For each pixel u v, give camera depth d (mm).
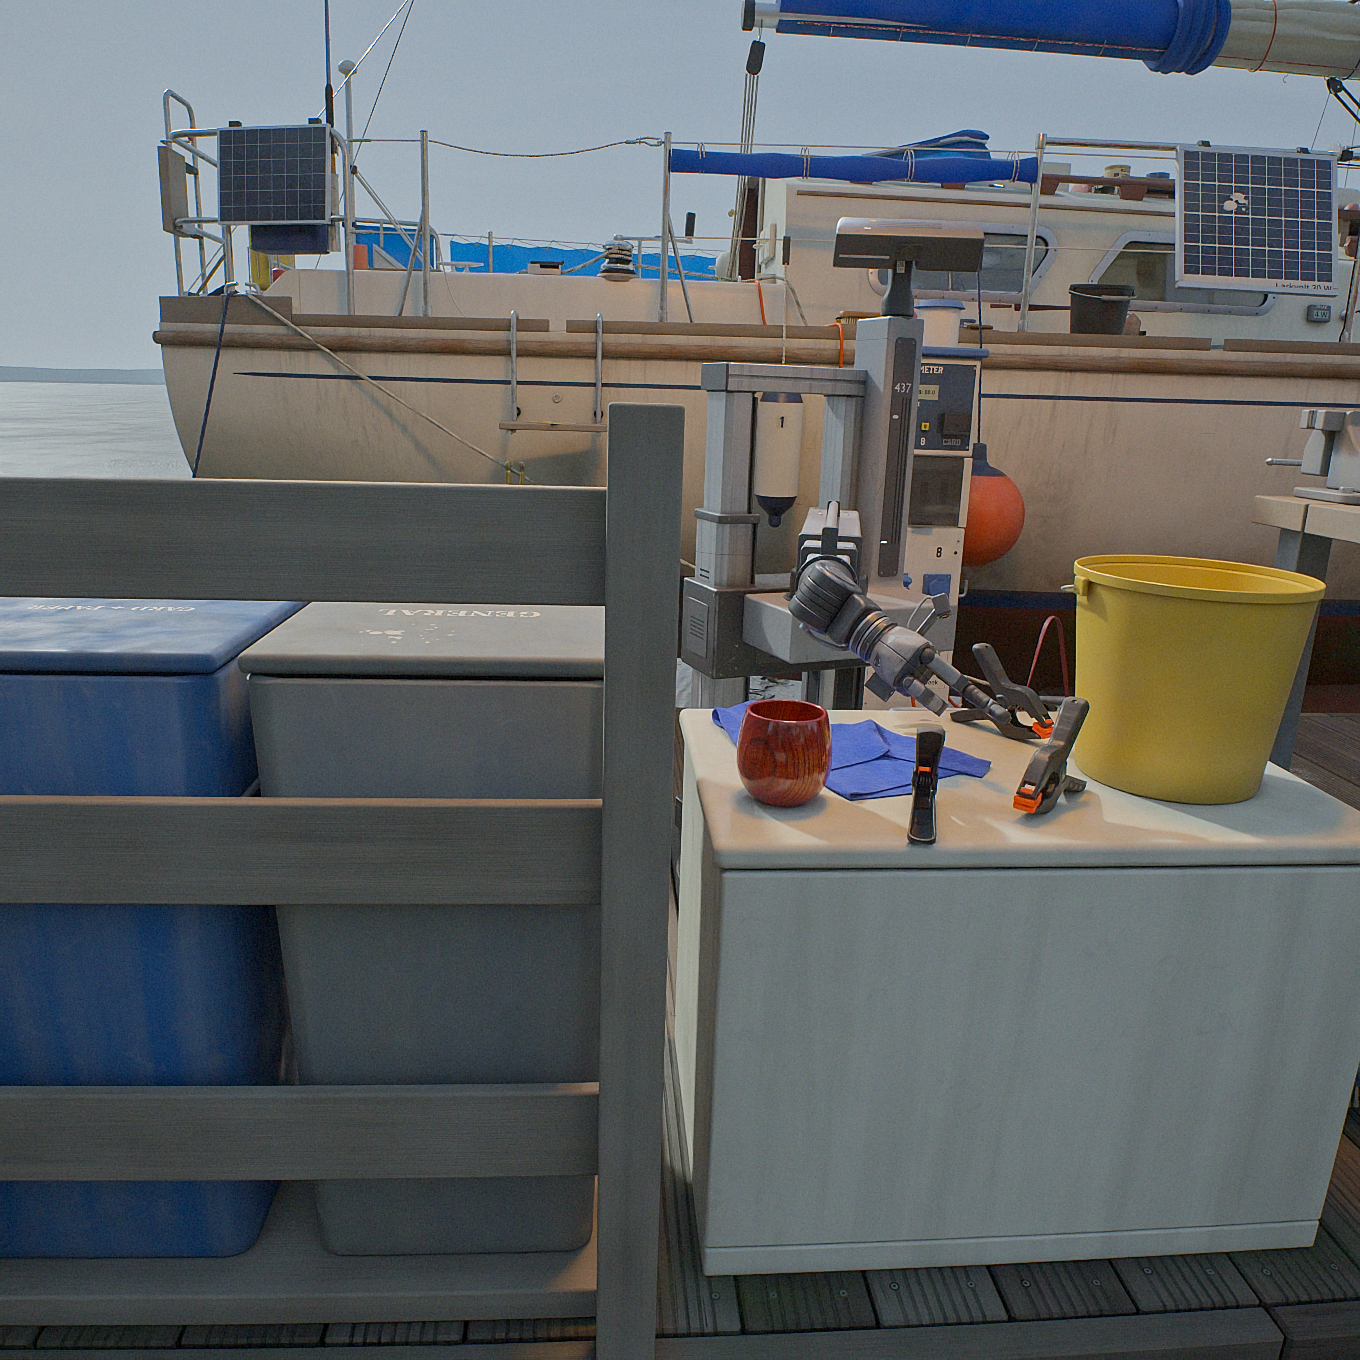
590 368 3489
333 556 865
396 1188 1103
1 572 849
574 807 938
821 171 3344
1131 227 3828
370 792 971
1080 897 1076
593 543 878
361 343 3524
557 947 1032
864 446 2000
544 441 3599
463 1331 1098
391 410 3618
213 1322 1076
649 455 822
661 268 3454
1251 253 3322
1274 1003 1128
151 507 844
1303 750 3126
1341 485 1471
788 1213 1152
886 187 3801
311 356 3586
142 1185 1080
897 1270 1186
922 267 1860
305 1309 1080
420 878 944
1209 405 3494
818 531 1604
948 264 1852
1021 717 1497
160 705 933
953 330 2952
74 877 921
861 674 2136
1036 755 1122
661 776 891
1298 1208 1206
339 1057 1051
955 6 4333
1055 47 4454
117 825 911
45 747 937
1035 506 3636
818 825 1089
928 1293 1155
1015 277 3827
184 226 3709
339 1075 1057
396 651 960
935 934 1074
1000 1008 1103
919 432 2986
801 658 1809
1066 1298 1151
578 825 942
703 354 3431
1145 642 1146
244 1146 1003
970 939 1079
